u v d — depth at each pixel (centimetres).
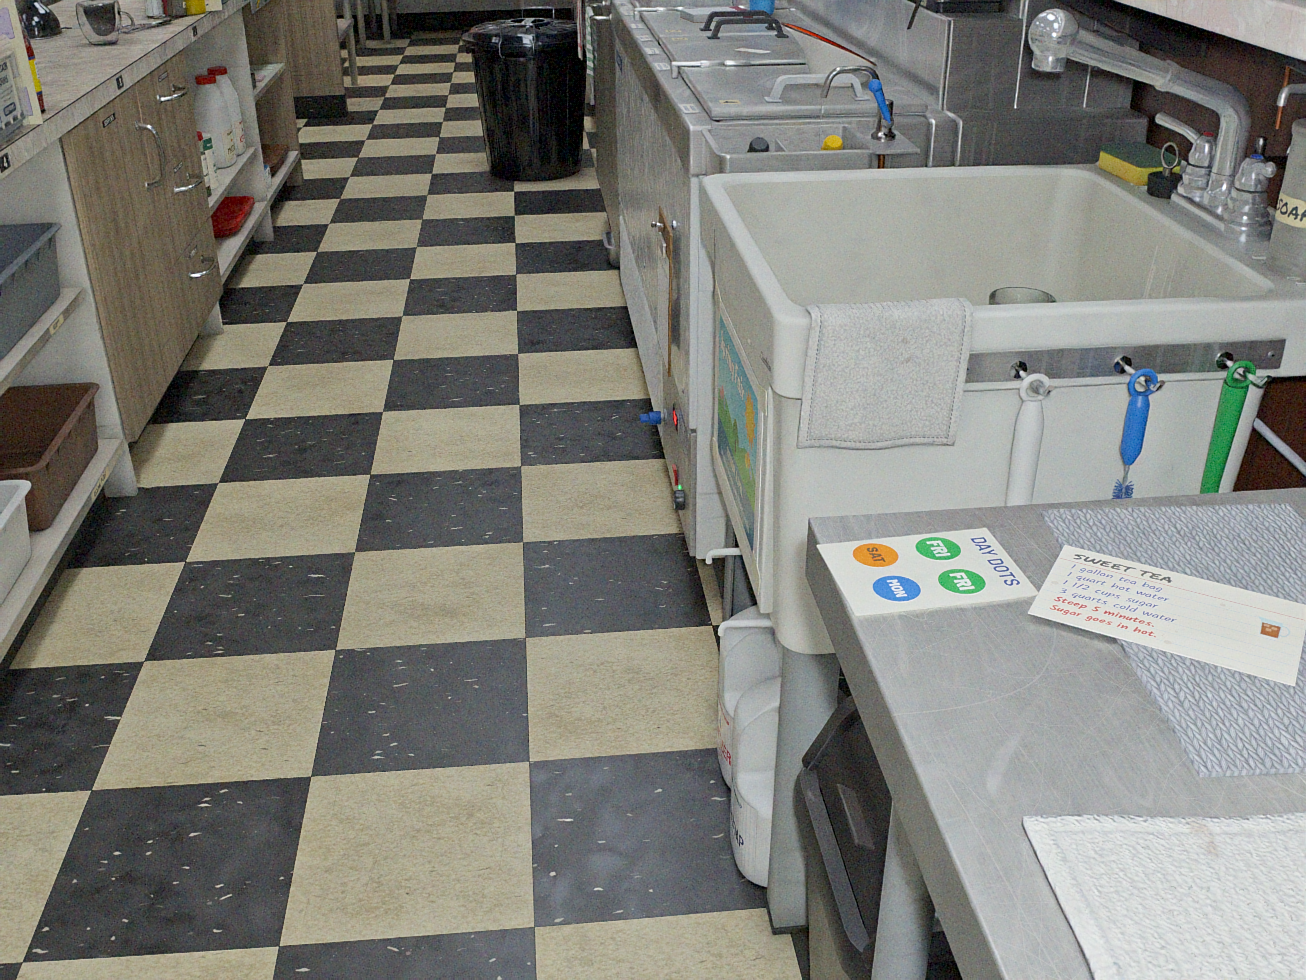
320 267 372.2
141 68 257.1
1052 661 60.1
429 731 183.5
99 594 216.2
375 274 365.8
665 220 198.3
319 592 216.5
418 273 366.1
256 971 144.8
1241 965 43.4
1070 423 118.4
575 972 144.8
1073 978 43.6
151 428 275.2
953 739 55.2
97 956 146.5
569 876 158.1
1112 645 61.2
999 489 121.4
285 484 251.5
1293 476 150.5
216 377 299.9
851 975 102.6
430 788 172.7
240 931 150.1
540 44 426.9
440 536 232.9
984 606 64.3
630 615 209.6
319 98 554.9
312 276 365.0
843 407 112.4
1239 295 122.5
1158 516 71.8
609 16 310.7
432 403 285.3
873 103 177.0
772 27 238.5
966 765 53.6
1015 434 111.1
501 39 428.6
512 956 146.9
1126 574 66.1
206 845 162.9
